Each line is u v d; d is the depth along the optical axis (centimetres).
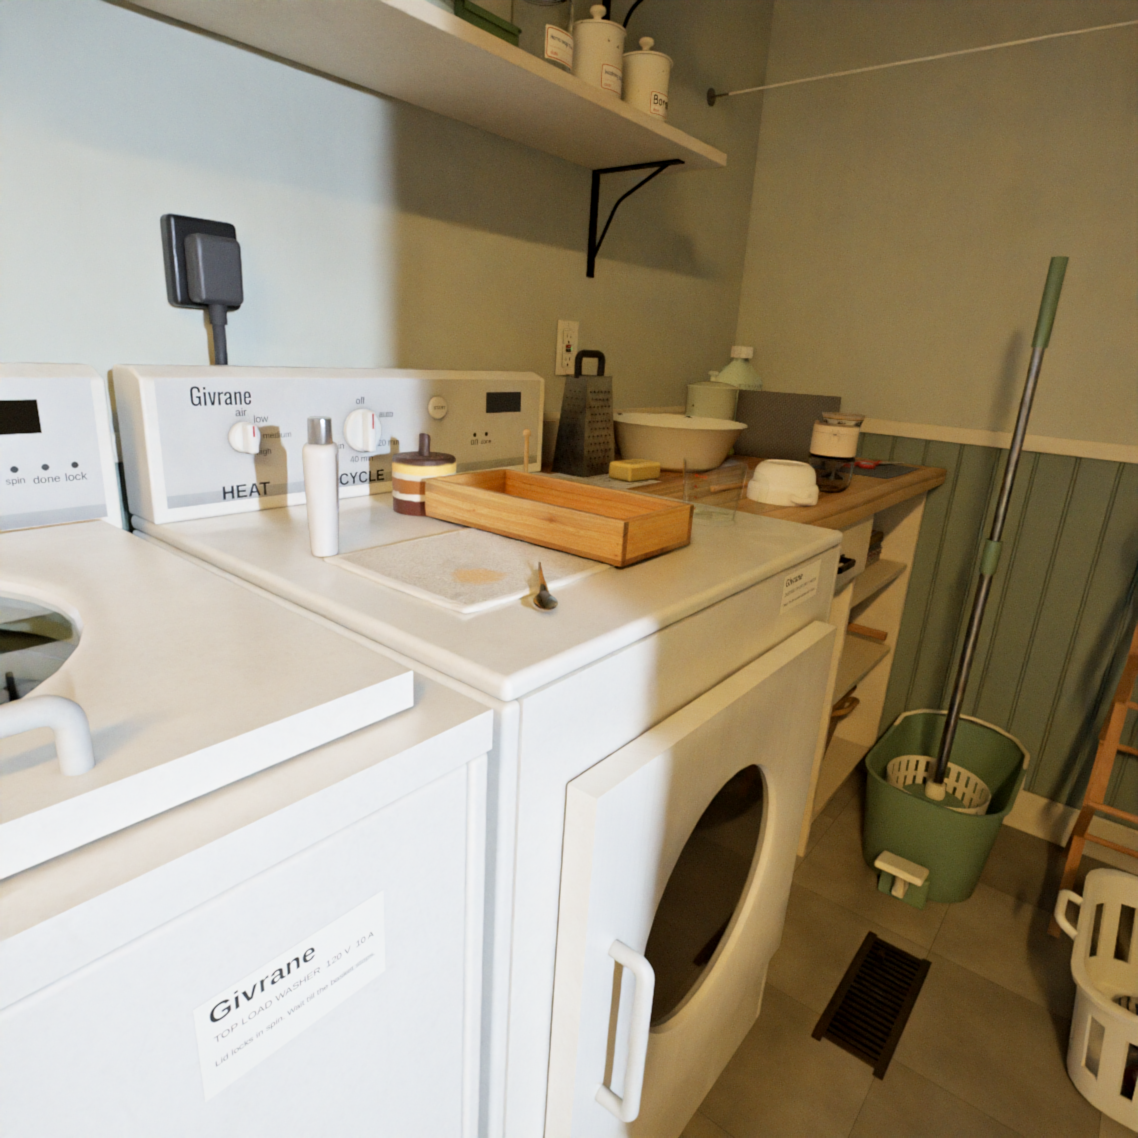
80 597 53.3
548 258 144.9
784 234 197.7
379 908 42.1
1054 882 168.6
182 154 90.4
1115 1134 112.3
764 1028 127.7
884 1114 113.8
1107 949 138.4
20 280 80.7
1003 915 157.5
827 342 196.0
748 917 97.1
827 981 138.2
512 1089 63.6
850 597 153.5
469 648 55.1
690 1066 91.4
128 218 87.5
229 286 92.2
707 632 73.3
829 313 194.2
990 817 149.2
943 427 181.2
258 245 100.2
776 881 102.7
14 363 73.1
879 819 163.6
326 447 71.8
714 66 173.7
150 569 60.2
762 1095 115.9
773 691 83.1
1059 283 131.7
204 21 86.7
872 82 177.0
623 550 75.4
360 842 39.8
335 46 92.4
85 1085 30.5
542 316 147.4
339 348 113.5
